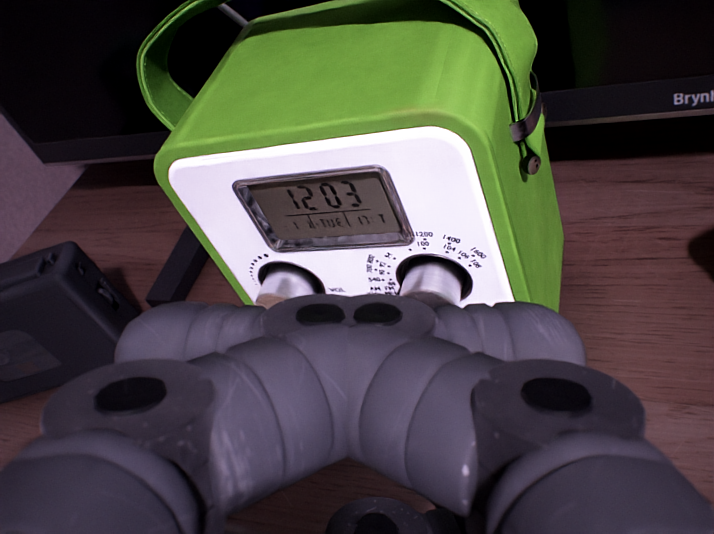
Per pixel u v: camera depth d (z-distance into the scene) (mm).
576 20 308
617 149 413
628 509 54
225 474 71
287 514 317
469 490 71
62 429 65
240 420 72
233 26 372
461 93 206
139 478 61
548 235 301
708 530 53
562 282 357
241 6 360
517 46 227
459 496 71
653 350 312
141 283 485
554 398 70
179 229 517
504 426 66
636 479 57
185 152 240
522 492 61
